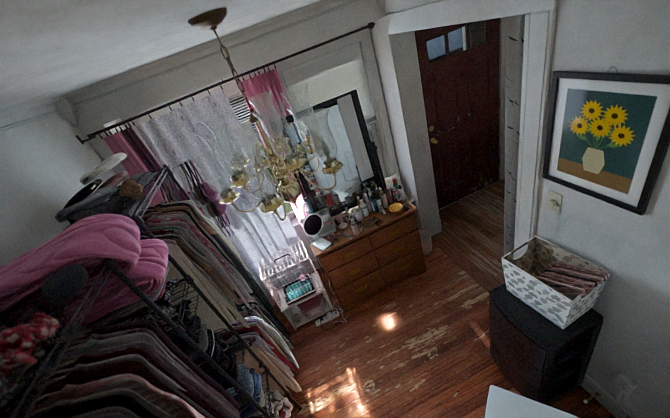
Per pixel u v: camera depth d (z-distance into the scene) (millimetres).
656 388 1323
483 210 3328
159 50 1294
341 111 2276
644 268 1143
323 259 2369
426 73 2727
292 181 1178
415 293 2700
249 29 1832
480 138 3279
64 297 767
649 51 860
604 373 1585
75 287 787
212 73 1928
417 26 1774
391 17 1993
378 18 2090
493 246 2866
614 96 984
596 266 1320
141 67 1741
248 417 1448
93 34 602
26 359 611
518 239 1749
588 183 1200
